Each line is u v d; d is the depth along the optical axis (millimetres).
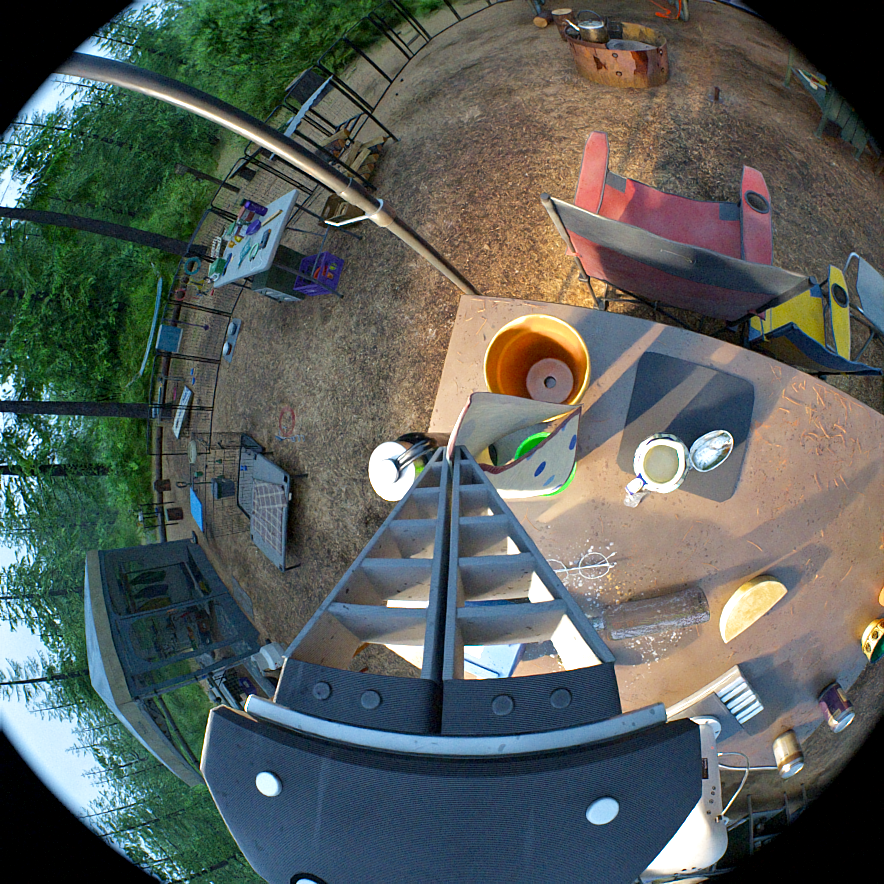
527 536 79
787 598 231
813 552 214
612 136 1099
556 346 426
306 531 2375
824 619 162
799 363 517
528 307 498
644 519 397
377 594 88
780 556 256
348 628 73
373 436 1973
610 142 1115
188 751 1980
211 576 3675
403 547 97
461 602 76
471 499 103
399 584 83
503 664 415
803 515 238
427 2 1663
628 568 404
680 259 442
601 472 437
